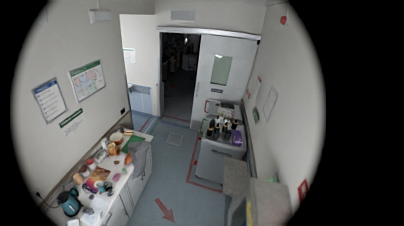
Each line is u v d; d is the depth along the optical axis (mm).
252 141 1838
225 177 1561
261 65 1992
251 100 2243
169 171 2629
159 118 3913
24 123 926
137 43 3047
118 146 1913
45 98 1073
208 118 2379
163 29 2638
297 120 930
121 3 1705
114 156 1773
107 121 1944
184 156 2920
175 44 7774
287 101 1123
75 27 1199
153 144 3173
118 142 1910
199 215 2006
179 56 7452
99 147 1848
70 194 1163
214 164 2118
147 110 3921
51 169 1216
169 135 3417
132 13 1975
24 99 901
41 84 1015
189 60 7539
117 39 1805
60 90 1195
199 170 2308
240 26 2254
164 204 2140
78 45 1281
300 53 974
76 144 1487
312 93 785
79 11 1190
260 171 1388
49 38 994
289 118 1048
